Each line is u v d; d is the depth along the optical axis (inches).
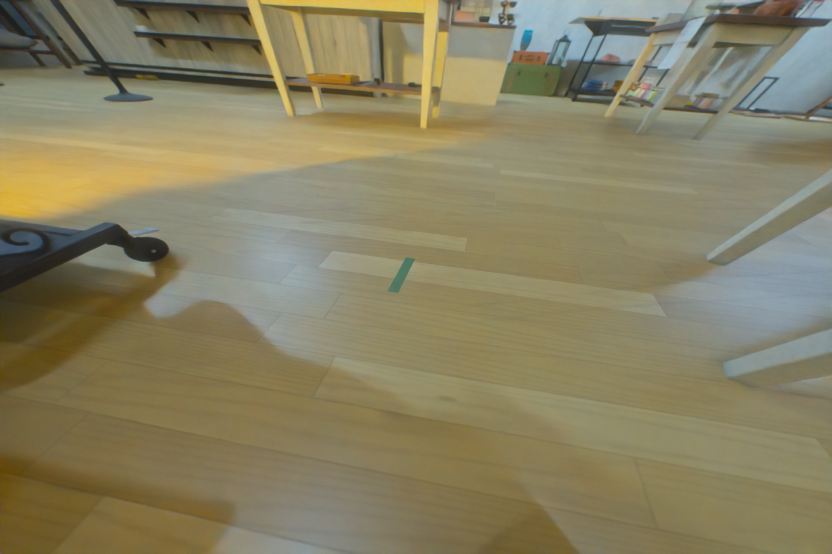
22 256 16.96
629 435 14.81
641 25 121.46
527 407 15.71
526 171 48.62
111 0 98.01
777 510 12.59
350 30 93.84
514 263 26.65
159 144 49.66
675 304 23.24
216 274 23.16
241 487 12.23
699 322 21.72
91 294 20.67
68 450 12.96
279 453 13.31
